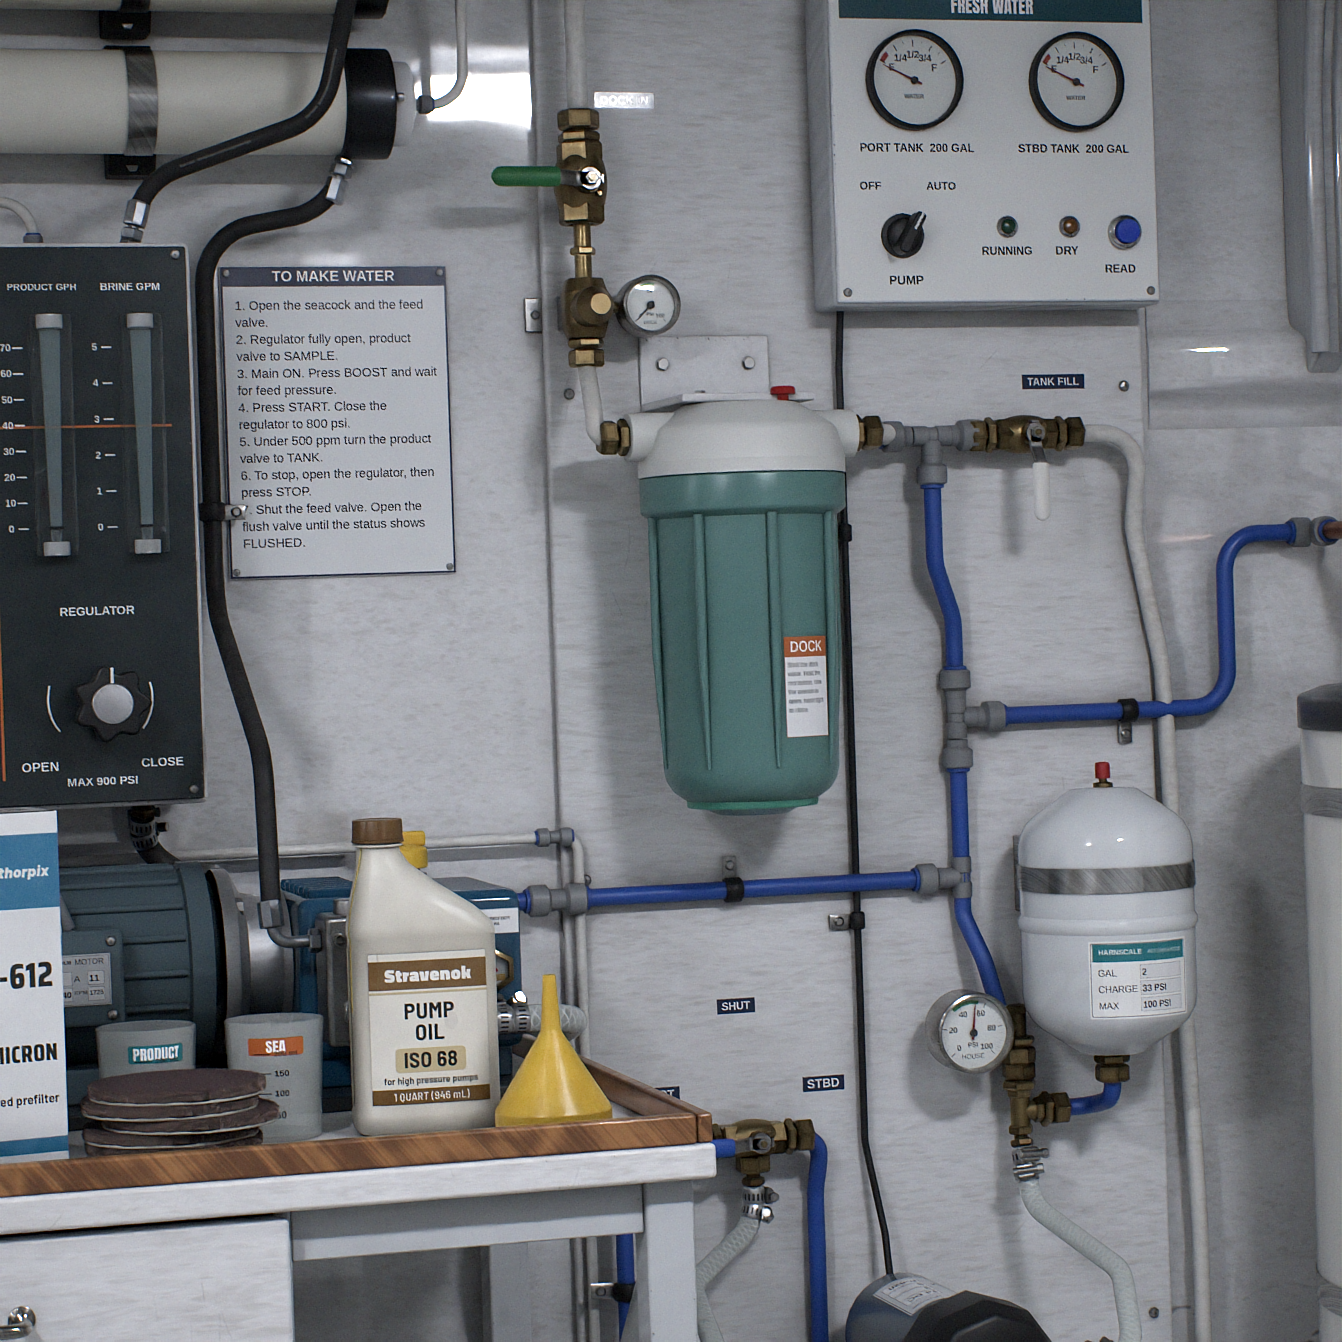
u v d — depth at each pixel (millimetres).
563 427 3049
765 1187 3064
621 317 3006
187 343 2822
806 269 3110
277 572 2988
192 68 2861
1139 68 3133
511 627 3050
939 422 3145
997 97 3095
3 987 2390
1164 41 3221
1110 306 3149
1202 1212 3198
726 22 3090
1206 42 3233
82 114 2833
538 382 3057
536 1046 2516
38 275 2788
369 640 3015
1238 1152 3243
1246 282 3244
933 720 3144
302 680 2999
